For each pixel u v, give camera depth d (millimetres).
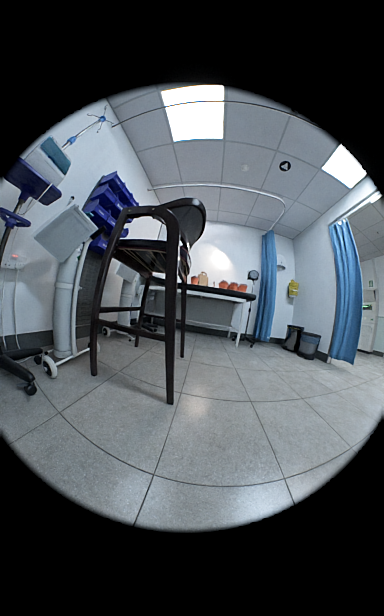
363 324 1001
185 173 1002
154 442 222
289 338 1373
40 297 430
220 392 534
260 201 1186
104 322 431
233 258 1935
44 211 285
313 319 1196
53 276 503
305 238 1319
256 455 166
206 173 963
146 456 168
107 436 192
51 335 521
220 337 1899
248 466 135
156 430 271
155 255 537
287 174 588
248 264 1889
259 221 1623
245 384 610
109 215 654
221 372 761
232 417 355
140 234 1430
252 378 680
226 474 123
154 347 1059
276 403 403
